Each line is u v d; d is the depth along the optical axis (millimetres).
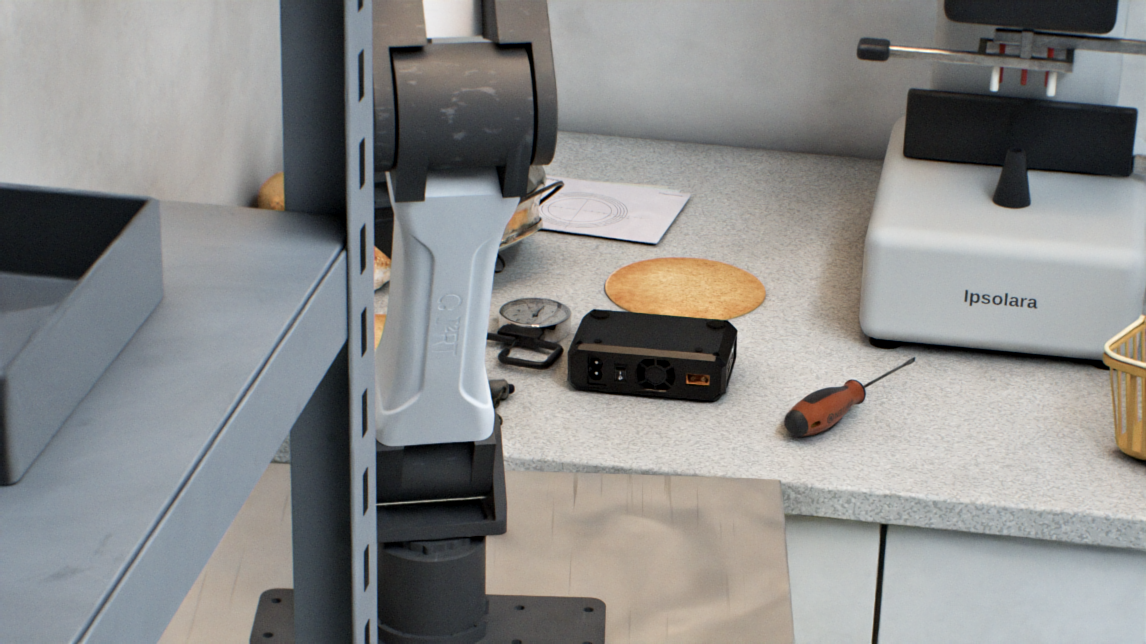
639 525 1816
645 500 1847
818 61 2436
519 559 1769
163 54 2003
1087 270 2051
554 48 2461
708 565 1773
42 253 1131
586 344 2004
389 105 1406
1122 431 2002
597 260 2230
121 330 1085
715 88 2458
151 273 1114
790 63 2440
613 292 2168
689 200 2351
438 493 1633
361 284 1214
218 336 1106
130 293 1091
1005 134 2167
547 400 2003
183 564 1002
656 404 2005
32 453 1000
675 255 2246
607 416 1984
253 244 1188
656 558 1778
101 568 940
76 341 1035
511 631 1670
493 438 1610
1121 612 1937
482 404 1589
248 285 1150
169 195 2050
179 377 1071
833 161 2447
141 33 1950
